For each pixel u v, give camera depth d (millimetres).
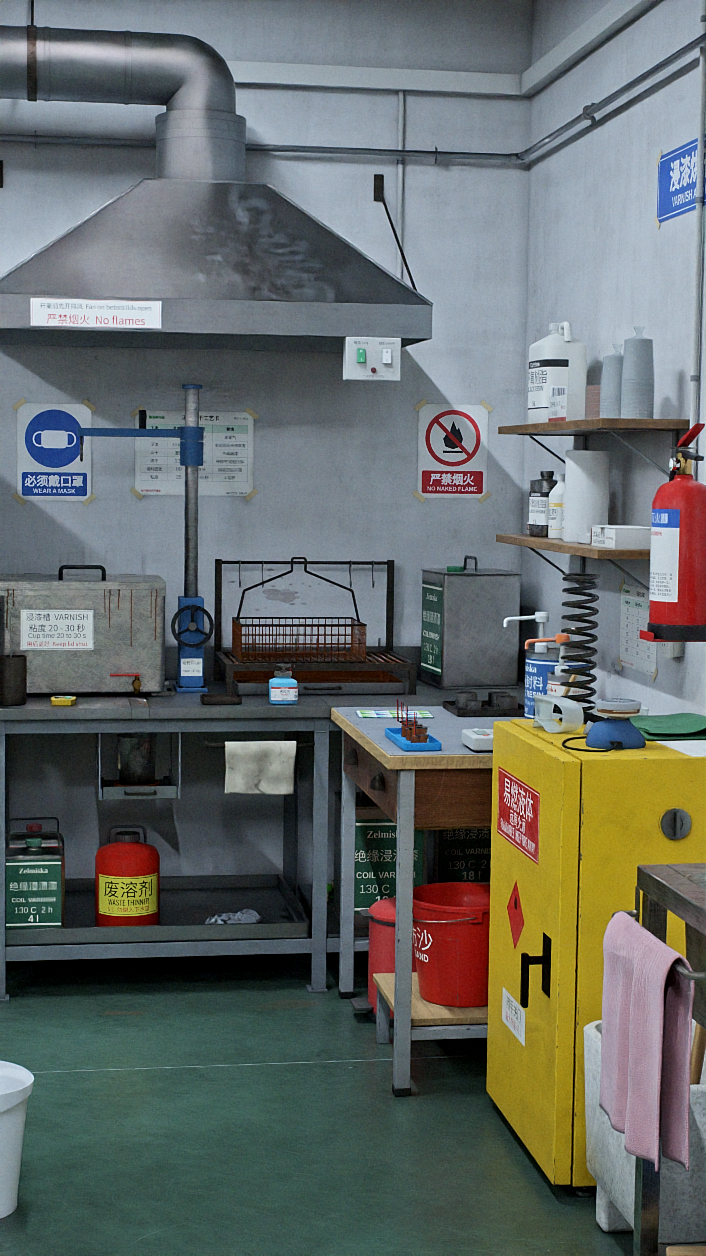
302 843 5950
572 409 4807
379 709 5159
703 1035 3537
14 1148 3680
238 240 5143
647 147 4726
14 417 5699
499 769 4227
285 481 5844
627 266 4889
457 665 5650
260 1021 5006
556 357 5030
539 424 4884
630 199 4863
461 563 5953
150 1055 4705
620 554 4381
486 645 5667
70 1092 4420
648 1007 2890
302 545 5869
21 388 5695
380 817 5341
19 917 5250
